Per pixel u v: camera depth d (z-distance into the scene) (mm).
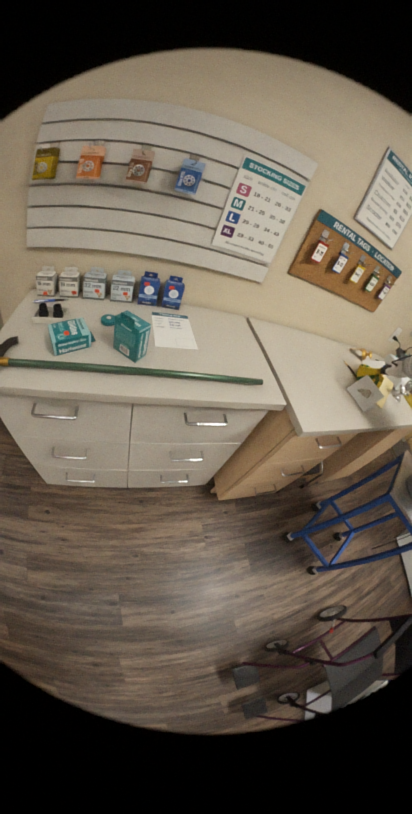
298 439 761
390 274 902
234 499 1378
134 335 563
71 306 700
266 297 966
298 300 1000
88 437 704
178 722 307
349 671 372
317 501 1533
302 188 586
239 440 901
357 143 426
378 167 491
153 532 1104
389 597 1046
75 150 377
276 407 714
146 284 767
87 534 975
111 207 572
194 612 866
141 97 293
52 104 197
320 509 1276
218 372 708
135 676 520
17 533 813
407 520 639
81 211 543
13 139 244
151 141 422
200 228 682
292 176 556
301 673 633
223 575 1044
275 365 837
